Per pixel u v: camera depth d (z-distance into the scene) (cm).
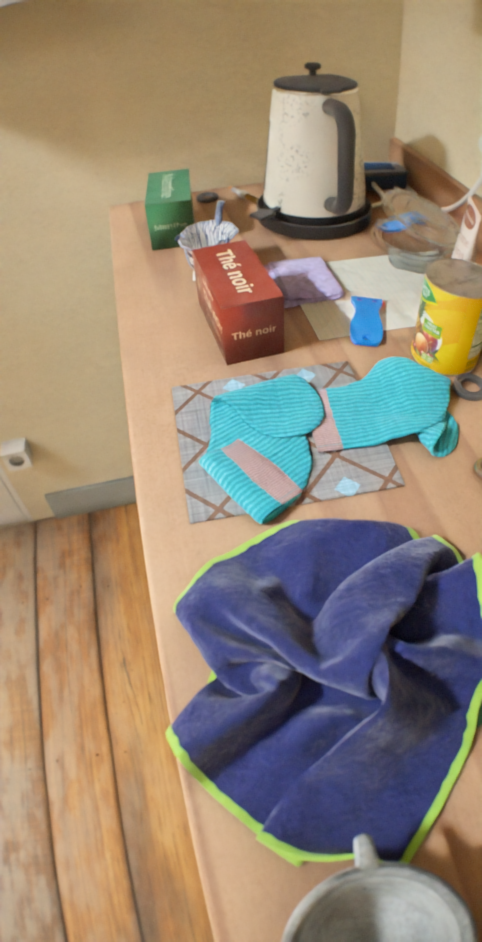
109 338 112.5
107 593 136.8
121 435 135.0
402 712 31.0
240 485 46.2
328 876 28.3
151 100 77.5
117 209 87.8
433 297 50.5
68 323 107.2
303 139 66.4
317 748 32.8
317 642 36.4
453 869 27.7
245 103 81.0
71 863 94.9
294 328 62.2
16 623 132.0
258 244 75.9
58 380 117.6
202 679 37.3
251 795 31.4
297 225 74.8
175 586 42.2
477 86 62.0
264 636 35.8
